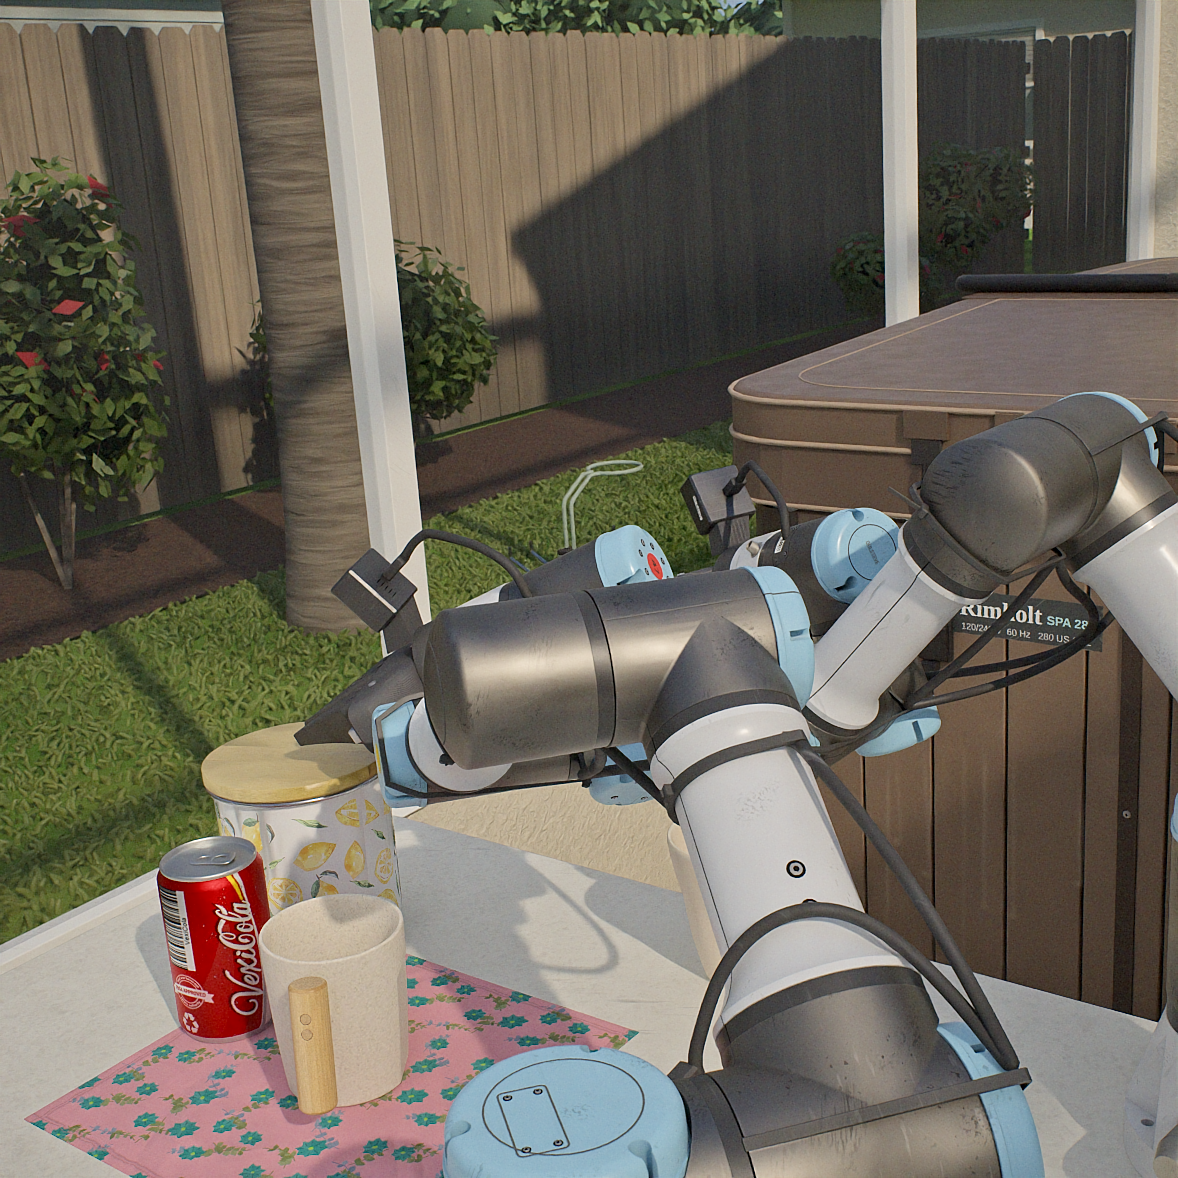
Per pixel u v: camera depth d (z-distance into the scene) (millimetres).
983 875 2134
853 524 1019
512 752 706
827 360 2341
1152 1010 2035
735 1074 600
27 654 4342
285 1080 964
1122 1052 934
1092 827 2018
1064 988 2105
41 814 3252
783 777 678
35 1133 929
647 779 782
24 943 1673
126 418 4983
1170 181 4233
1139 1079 842
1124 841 1993
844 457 2063
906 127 3044
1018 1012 983
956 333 2482
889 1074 589
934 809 2154
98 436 4876
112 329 4809
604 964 1075
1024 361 2197
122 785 3378
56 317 4578
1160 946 2008
